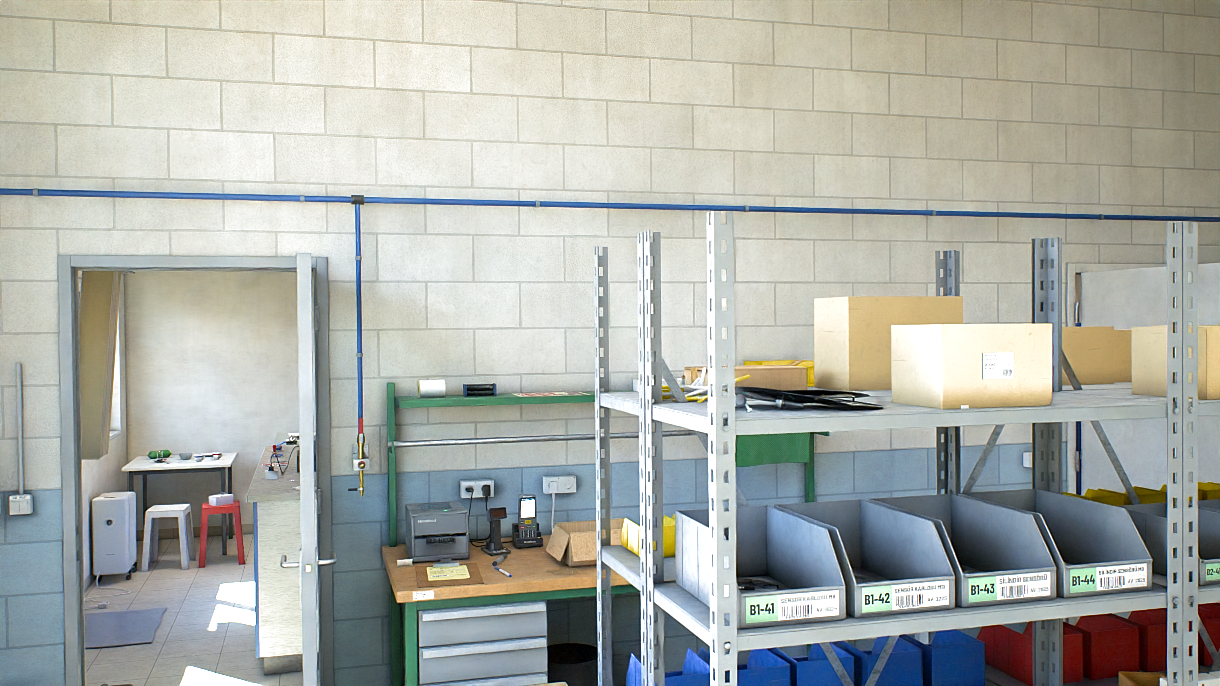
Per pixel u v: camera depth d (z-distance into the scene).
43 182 3.994
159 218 4.108
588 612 4.608
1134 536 2.139
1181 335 2.082
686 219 4.709
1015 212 5.109
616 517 4.637
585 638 4.606
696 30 4.710
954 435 2.821
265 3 4.205
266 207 4.216
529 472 4.527
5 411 3.969
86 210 4.036
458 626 3.677
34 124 3.983
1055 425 2.438
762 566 2.243
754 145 4.795
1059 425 2.431
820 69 4.881
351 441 4.320
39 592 4.009
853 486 4.957
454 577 3.767
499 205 4.409
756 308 4.808
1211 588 2.116
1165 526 2.215
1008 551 2.172
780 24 4.822
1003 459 5.182
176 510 7.906
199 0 4.137
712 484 1.831
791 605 1.883
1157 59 5.404
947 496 2.366
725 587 1.917
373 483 4.347
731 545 1.823
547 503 4.551
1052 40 5.227
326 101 4.275
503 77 4.473
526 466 4.523
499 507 4.493
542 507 4.545
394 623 4.307
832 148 4.903
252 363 9.237
